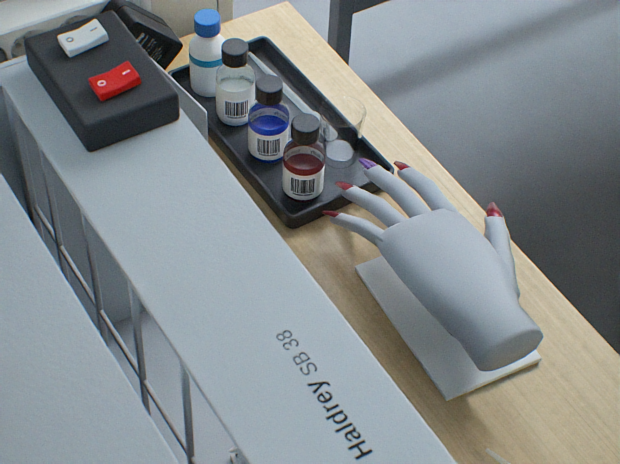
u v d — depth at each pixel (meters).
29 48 0.725
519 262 1.050
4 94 0.737
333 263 1.042
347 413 0.588
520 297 1.025
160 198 0.677
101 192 0.678
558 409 0.952
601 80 2.367
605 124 2.285
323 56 1.221
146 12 1.143
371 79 2.346
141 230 0.661
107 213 0.668
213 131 1.120
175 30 1.252
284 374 0.602
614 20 2.492
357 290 1.024
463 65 2.382
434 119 2.277
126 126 0.697
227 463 0.900
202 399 0.936
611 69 2.390
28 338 0.611
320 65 1.212
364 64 2.374
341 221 1.024
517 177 2.185
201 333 0.616
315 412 0.588
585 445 0.931
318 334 0.619
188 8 1.241
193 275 0.641
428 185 1.031
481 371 0.966
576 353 0.988
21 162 0.772
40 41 0.728
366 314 1.007
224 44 1.091
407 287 0.962
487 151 2.226
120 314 0.976
